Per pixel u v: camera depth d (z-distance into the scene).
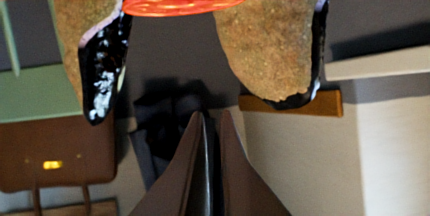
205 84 1.333
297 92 0.289
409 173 0.738
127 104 1.295
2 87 0.717
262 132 1.196
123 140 1.294
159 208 0.121
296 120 0.963
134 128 1.299
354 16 0.689
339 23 0.737
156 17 1.304
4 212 1.238
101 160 1.170
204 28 1.330
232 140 0.143
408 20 0.563
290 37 0.280
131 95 1.296
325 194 0.863
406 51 0.523
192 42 1.324
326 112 0.797
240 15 0.296
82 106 0.341
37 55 1.247
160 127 1.209
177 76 1.318
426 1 0.525
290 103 0.294
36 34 1.245
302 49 0.282
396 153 0.732
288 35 0.280
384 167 0.729
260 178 0.128
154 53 1.305
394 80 0.729
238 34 0.301
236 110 1.351
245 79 0.310
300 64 0.282
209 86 1.336
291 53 0.282
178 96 1.320
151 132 1.201
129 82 1.294
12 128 1.117
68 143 1.141
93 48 0.334
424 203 0.744
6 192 1.144
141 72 1.300
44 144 1.130
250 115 1.283
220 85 1.341
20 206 1.246
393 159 0.732
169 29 1.311
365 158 0.722
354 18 0.689
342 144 0.776
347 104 0.743
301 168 0.965
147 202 0.124
